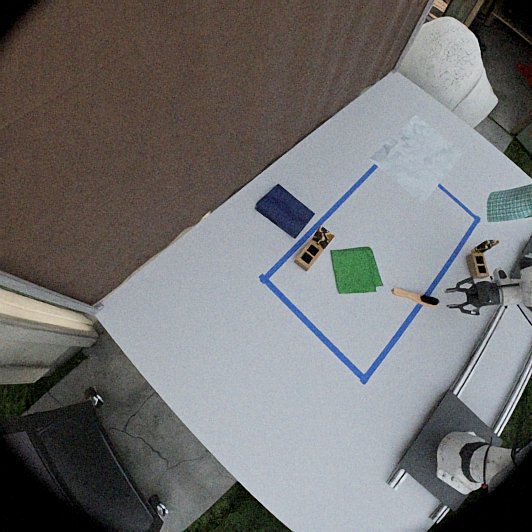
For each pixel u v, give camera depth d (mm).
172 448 1370
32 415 850
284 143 1156
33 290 597
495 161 1343
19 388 1369
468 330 1014
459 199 1228
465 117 1975
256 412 857
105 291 912
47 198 508
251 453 812
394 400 904
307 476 801
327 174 1203
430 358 965
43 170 461
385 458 835
